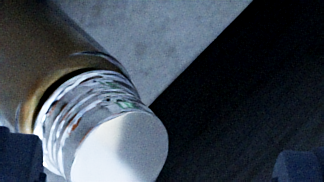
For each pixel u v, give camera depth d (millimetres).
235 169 220
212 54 245
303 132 216
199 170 225
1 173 91
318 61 225
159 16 204
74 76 154
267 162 216
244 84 233
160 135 153
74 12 192
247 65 236
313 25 232
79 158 147
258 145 220
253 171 217
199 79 242
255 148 220
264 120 223
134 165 153
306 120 217
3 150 94
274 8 242
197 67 245
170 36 208
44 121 154
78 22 194
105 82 155
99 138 147
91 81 155
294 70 227
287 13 239
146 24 203
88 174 149
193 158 228
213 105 235
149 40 206
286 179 95
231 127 228
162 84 213
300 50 230
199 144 230
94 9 195
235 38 244
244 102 230
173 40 209
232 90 234
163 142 154
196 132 232
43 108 153
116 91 153
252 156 219
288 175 94
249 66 236
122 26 200
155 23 204
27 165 92
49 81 155
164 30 207
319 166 95
